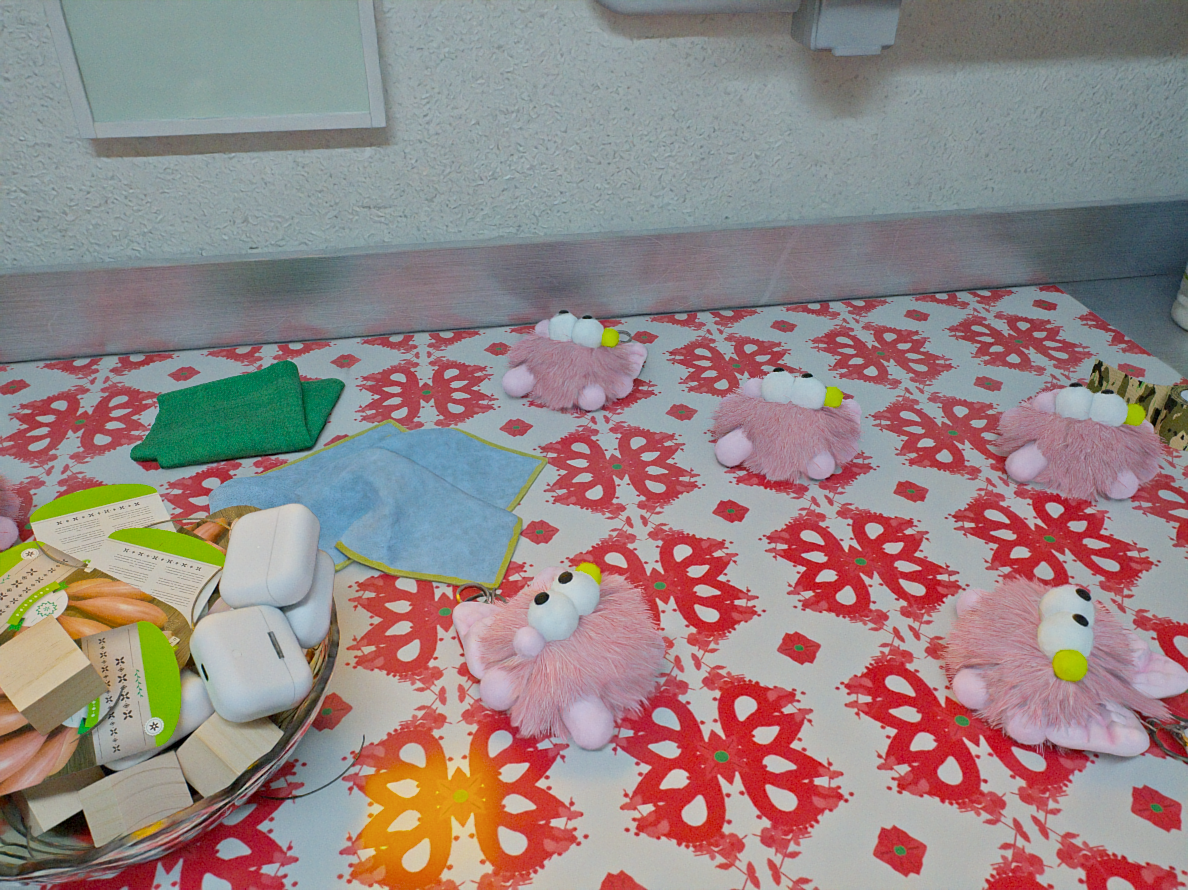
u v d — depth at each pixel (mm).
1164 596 608
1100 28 899
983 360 861
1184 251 1009
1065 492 691
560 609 509
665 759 501
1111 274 1008
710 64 851
